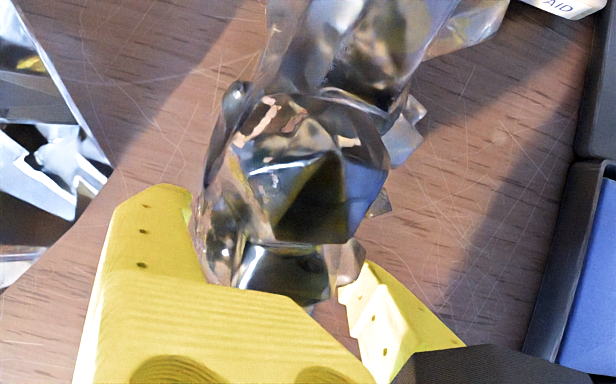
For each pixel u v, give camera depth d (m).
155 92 0.117
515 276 0.135
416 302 0.086
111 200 0.116
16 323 0.113
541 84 0.134
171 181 0.119
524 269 0.136
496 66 0.131
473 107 0.131
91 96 0.114
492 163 0.132
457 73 0.129
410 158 0.128
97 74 0.114
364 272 0.098
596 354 0.126
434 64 0.128
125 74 0.115
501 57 0.132
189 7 0.117
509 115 0.133
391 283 0.091
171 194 0.085
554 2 0.120
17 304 0.113
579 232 0.124
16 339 0.113
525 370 0.060
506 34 0.132
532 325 0.134
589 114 0.130
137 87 0.116
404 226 0.129
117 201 0.117
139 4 0.115
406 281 0.130
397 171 0.128
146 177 0.117
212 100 0.119
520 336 0.137
